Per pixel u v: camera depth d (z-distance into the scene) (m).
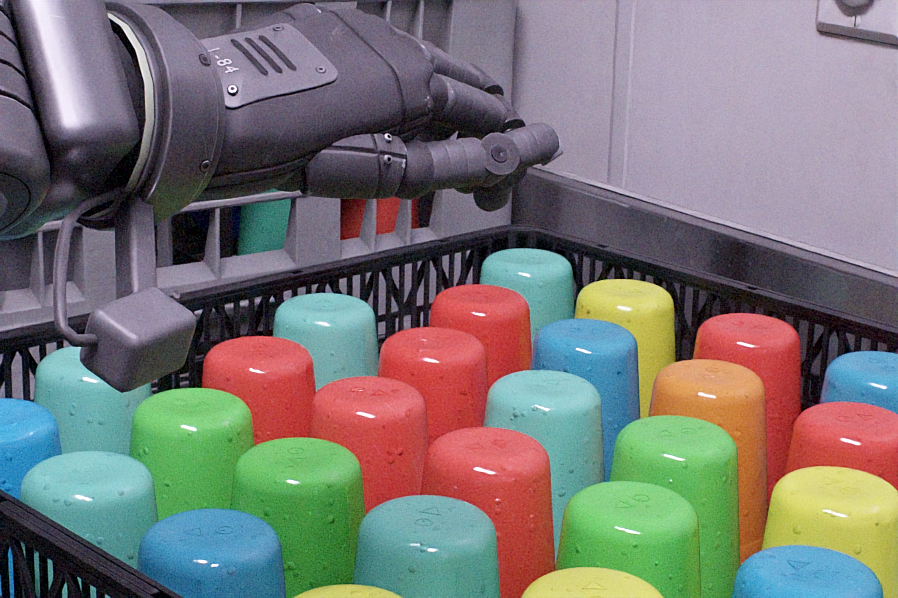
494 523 0.781
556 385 0.879
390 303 1.093
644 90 1.210
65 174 0.489
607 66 1.236
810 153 1.101
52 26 0.486
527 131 0.584
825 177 1.094
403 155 0.559
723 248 1.144
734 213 1.160
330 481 0.765
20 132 0.461
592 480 0.873
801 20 1.090
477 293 1.025
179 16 1.098
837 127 1.080
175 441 0.818
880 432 0.829
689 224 1.167
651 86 1.204
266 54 0.547
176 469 0.820
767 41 1.115
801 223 1.115
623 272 1.115
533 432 0.858
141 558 0.697
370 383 0.875
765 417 0.900
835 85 1.077
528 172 1.295
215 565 0.683
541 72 1.294
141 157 0.503
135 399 0.891
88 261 1.084
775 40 1.110
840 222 1.090
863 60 1.057
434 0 1.220
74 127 0.477
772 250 1.111
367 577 0.714
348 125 0.547
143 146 0.502
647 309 1.018
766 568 0.686
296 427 0.909
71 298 1.087
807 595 0.667
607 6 1.227
